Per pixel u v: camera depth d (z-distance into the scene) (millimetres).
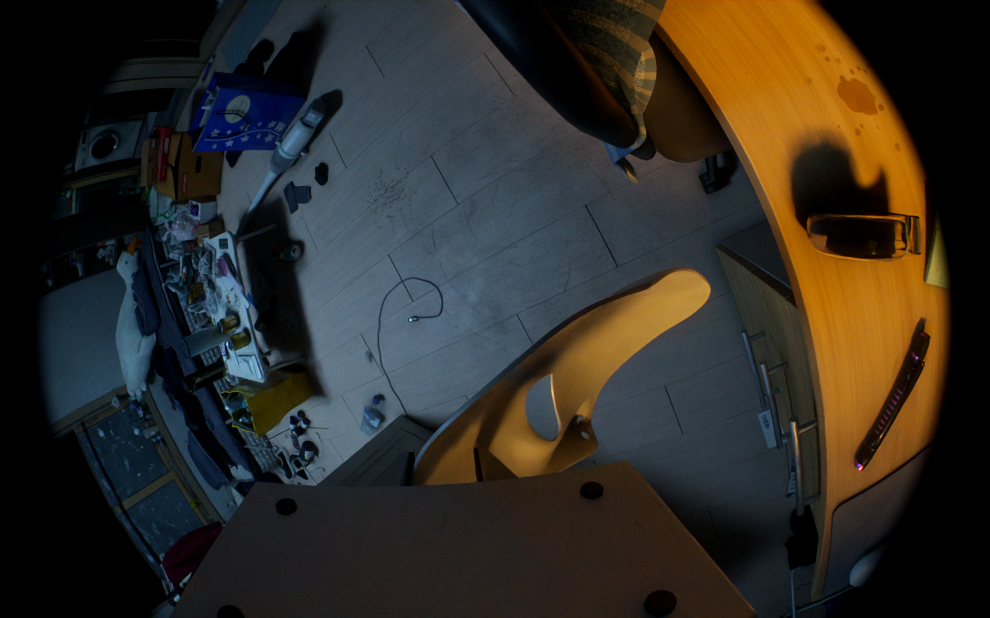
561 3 121
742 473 942
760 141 178
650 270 909
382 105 1060
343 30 1017
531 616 51
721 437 946
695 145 407
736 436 924
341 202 1244
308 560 62
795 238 187
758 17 140
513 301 1094
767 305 438
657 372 979
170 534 3194
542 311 1067
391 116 1061
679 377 956
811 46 128
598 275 971
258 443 2031
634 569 59
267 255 1519
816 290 189
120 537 1346
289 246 1357
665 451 1035
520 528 77
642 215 874
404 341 1310
